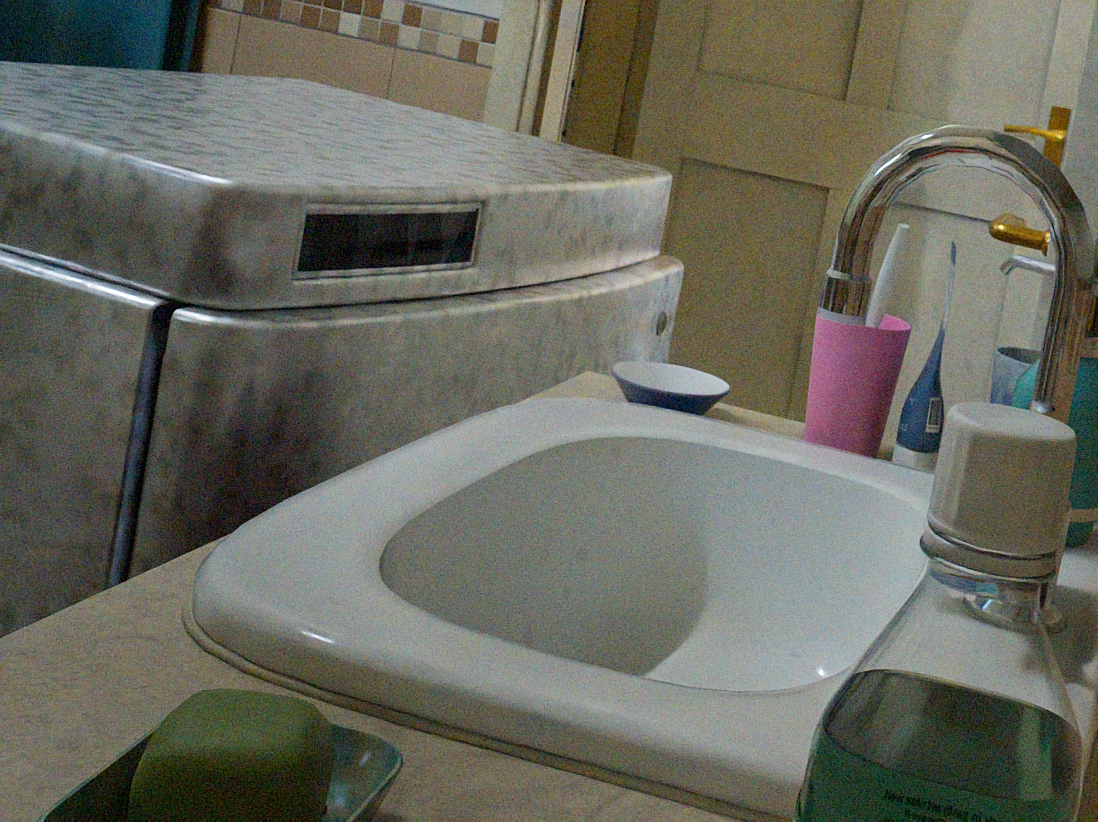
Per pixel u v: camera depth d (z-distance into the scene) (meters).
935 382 1.249
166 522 1.227
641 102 3.663
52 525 1.254
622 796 0.684
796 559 1.155
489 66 2.504
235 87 1.826
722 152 3.667
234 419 1.233
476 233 1.476
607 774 0.693
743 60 3.669
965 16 3.660
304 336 1.267
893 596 1.112
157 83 1.719
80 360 1.247
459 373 1.436
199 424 1.224
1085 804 0.762
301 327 1.264
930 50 3.665
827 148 3.665
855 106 3.659
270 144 1.459
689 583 1.155
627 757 0.694
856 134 3.662
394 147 1.608
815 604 1.147
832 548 1.151
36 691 0.670
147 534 1.229
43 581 1.256
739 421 1.324
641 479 1.151
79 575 1.247
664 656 1.123
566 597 1.105
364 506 0.890
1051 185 0.915
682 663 1.120
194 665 0.720
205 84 1.796
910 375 3.704
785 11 3.663
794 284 3.695
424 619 0.760
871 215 0.931
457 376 1.434
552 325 1.561
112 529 1.238
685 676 1.107
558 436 1.098
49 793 0.599
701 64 3.671
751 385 3.708
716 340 3.703
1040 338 1.436
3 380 1.268
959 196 3.668
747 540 1.160
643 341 1.783
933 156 0.924
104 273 1.258
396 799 0.645
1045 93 3.654
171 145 1.341
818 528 1.155
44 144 1.274
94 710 0.664
